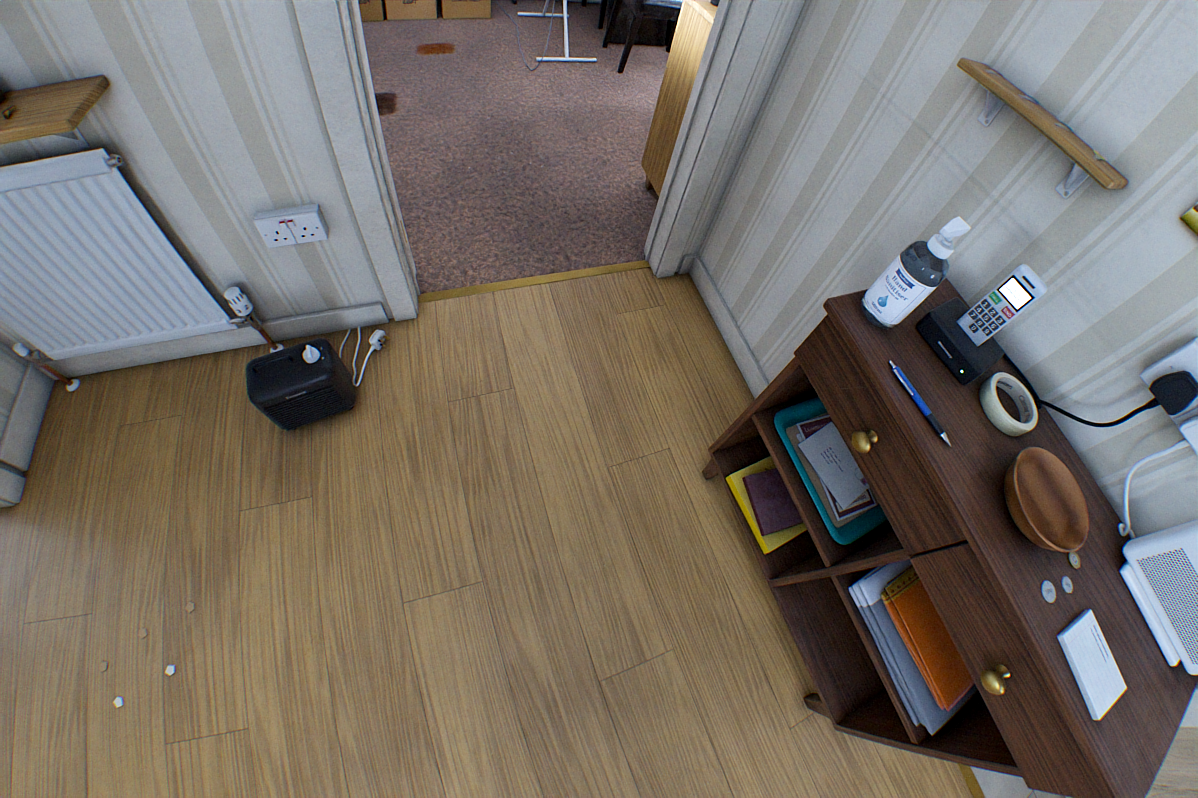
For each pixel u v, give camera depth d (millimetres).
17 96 432
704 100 1173
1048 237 605
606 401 1317
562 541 1045
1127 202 493
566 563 1014
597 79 2547
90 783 431
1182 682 362
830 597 967
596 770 744
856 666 870
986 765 457
